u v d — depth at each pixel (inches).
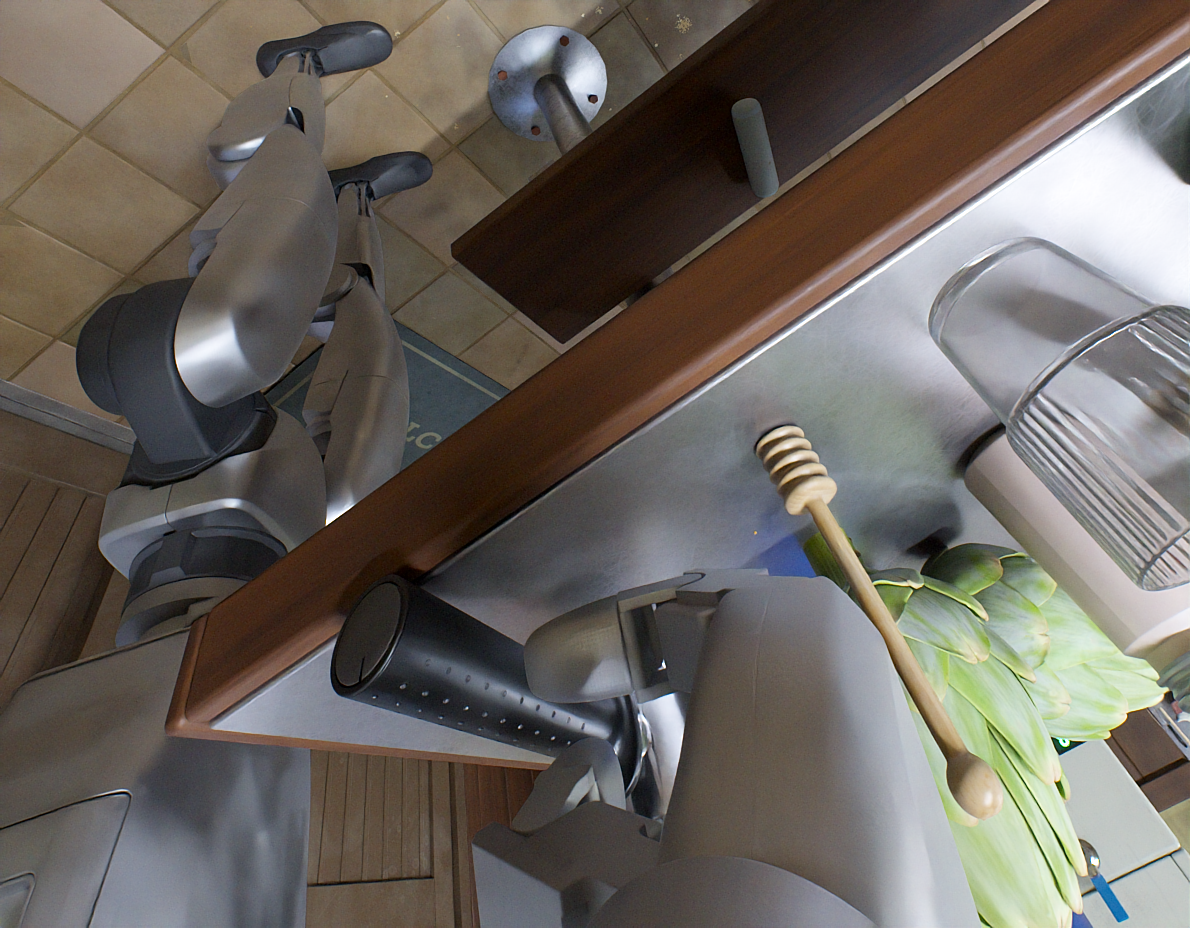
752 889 2.78
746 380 8.19
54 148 37.06
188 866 10.05
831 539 7.91
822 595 5.20
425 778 53.72
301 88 29.35
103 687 11.97
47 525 43.86
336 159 42.15
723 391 8.19
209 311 15.95
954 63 51.95
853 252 7.50
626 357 8.56
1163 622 8.53
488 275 20.78
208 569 15.08
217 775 11.27
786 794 3.51
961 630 9.01
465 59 40.71
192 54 36.25
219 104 38.17
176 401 15.60
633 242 21.69
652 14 42.44
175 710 9.47
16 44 33.69
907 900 3.15
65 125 36.54
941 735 6.23
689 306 8.46
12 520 42.29
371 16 37.70
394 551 8.85
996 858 7.68
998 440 10.74
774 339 7.93
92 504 47.05
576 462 8.26
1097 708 10.69
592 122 45.85
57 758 10.56
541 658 6.99
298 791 13.60
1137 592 8.81
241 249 17.66
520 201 19.56
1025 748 8.04
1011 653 9.08
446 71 40.82
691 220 21.84
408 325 51.88
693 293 8.56
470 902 49.26
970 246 7.88
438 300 51.27
